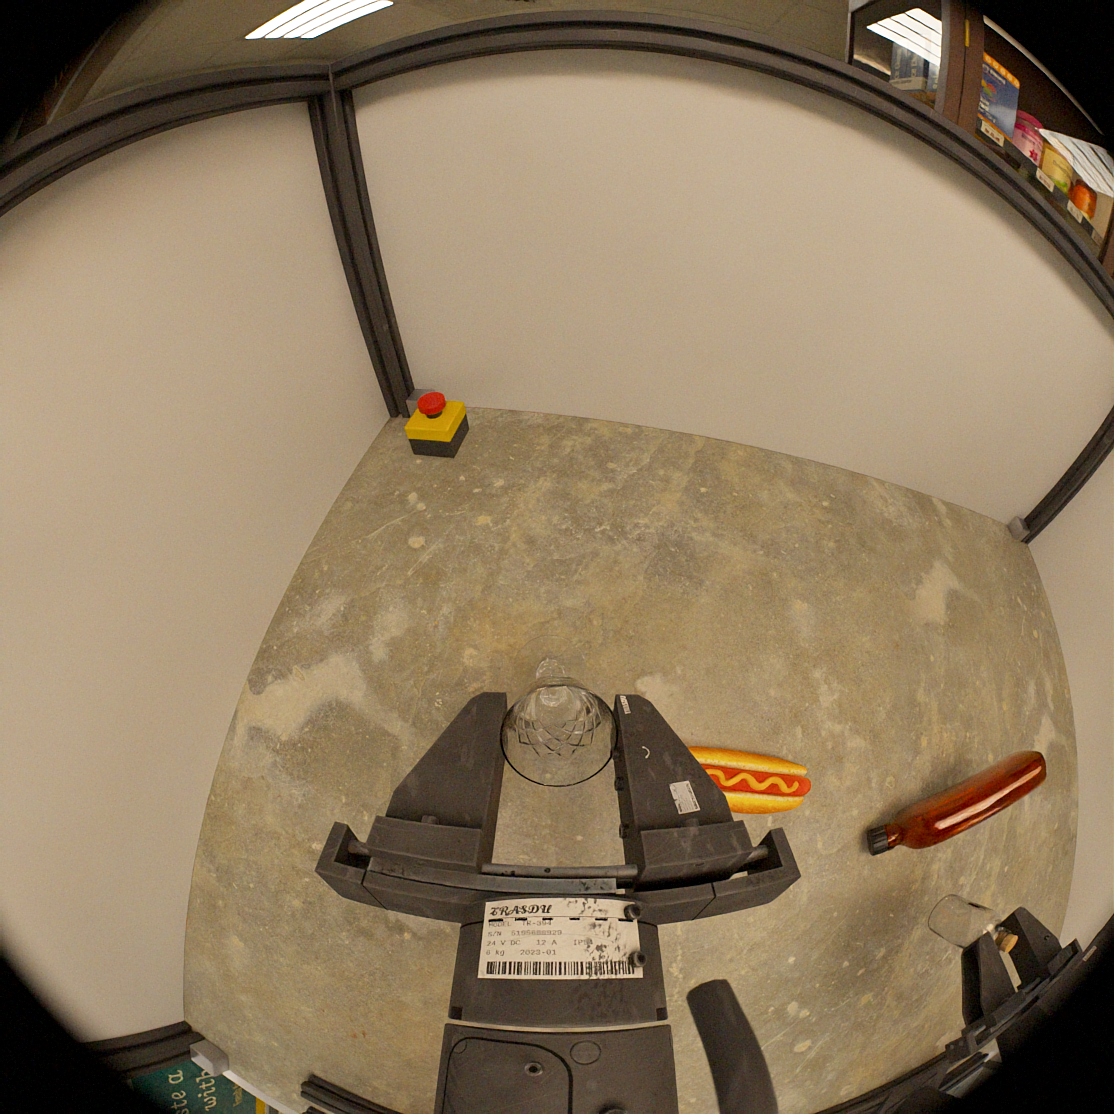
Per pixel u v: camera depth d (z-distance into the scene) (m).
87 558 0.165
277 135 0.192
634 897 0.082
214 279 0.225
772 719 0.348
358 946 0.218
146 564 0.230
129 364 0.172
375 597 0.434
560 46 0.170
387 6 0.486
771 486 0.526
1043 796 0.192
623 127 0.252
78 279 0.091
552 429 0.590
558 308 0.460
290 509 0.428
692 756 0.133
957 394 0.362
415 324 0.507
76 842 0.092
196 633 0.294
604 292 0.430
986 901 0.144
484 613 0.424
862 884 0.228
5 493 0.080
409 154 0.294
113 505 0.188
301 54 0.684
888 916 0.194
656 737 0.143
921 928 0.167
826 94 0.145
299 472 0.433
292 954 0.196
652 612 0.422
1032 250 0.133
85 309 0.110
